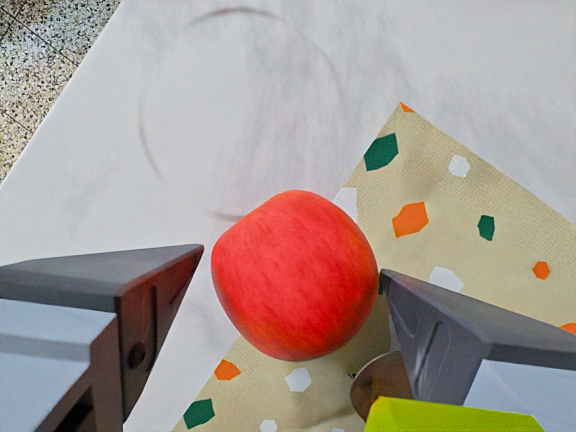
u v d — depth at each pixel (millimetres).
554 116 149
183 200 157
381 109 151
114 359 56
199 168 155
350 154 153
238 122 153
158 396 166
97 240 160
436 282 156
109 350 54
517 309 156
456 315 67
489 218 153
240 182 155
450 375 65
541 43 146
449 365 66
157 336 76
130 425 168
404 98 150
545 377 54
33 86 1084
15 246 161
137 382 67
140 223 158
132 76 152
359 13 147
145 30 150
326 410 163
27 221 160
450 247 154
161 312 77
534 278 155
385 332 159
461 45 147
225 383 163
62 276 56
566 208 152
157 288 72
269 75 151
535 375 54
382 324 159
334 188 154
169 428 167
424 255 155
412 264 156
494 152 151
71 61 1076
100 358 51
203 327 162
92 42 1067
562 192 152
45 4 1061
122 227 159
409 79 149
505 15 146
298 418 164
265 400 164
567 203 152
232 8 148
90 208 158
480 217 153
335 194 155
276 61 150
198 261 107
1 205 159
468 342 61
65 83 1081
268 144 153
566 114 149
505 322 66
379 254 156
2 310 51
